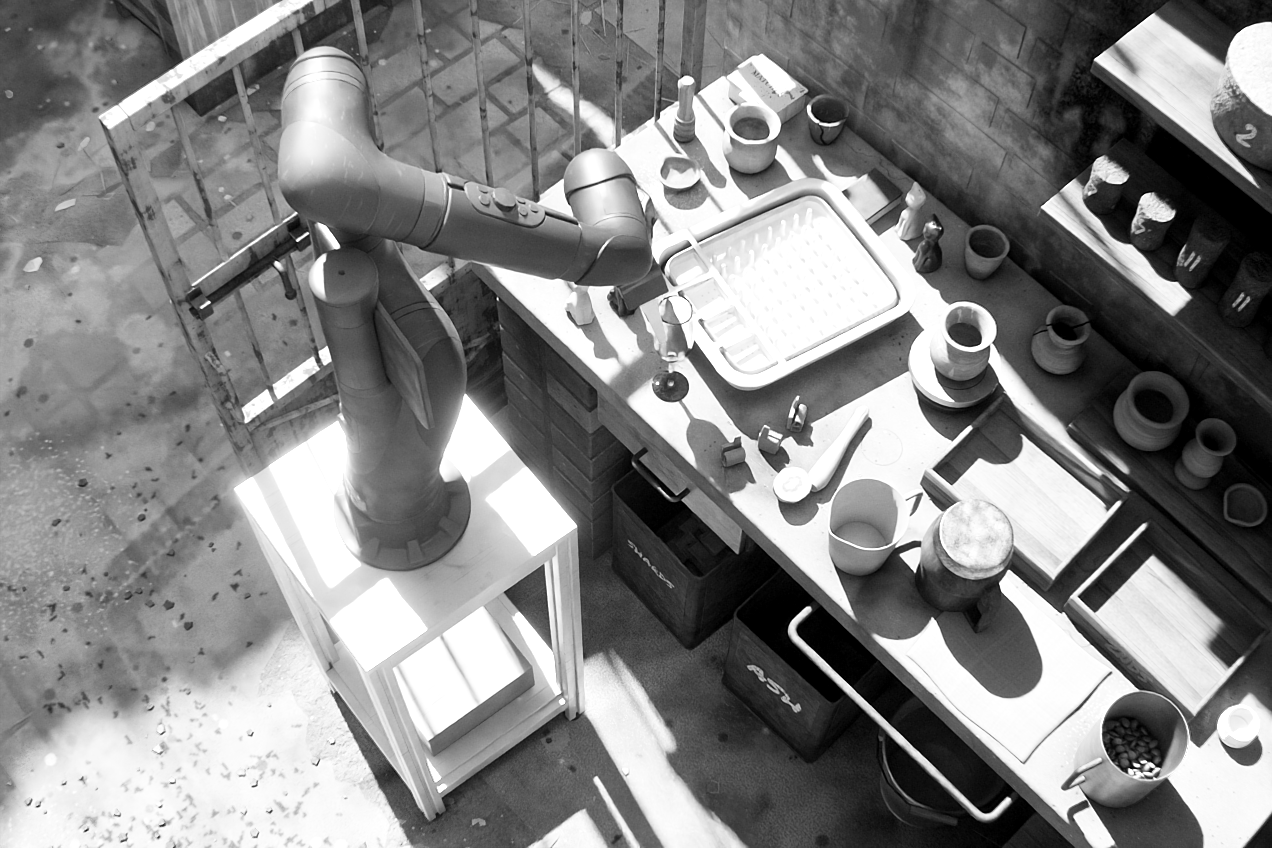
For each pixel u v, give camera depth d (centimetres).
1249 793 211.0
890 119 263.0
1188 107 181.9
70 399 336.0
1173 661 220.3
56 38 392.1
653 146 266.5
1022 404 242.7
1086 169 216.0
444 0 399.5
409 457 204.9
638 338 246.8
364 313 178.5
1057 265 251.8
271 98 381.2
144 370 340.3
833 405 241.6
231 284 228.8
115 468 327.7
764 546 233.7
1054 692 218.3
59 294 350.2
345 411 198.8
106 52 389.4
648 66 388.9
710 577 283.7
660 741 301.4
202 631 309.6
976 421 235.1
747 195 261.7
